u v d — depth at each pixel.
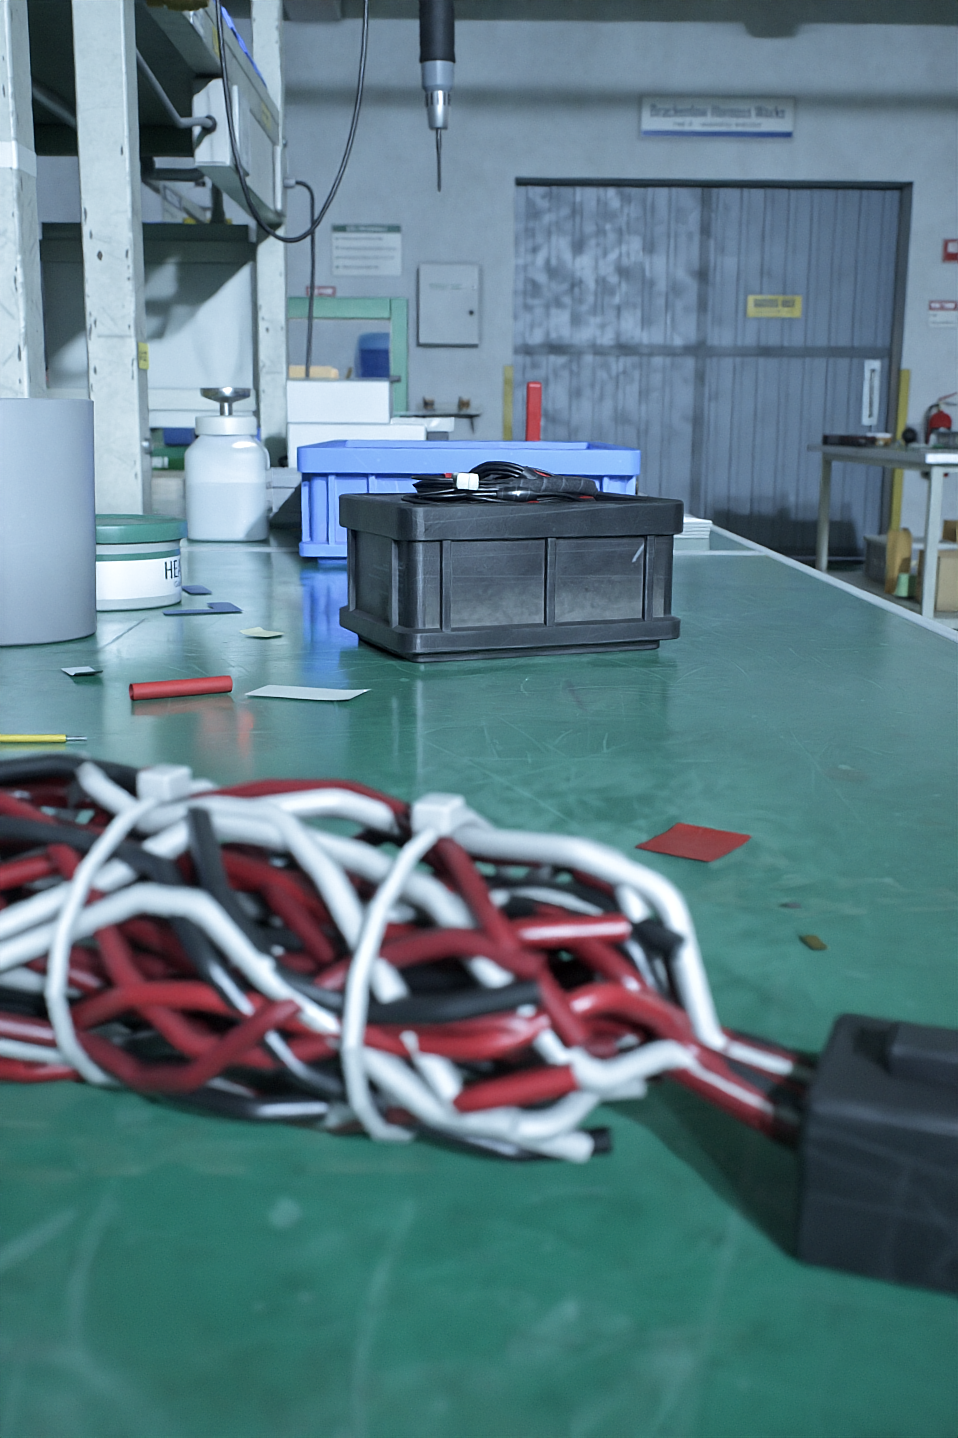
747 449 9.458
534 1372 0.150
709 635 0.658
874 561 6.581
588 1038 0.173
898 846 0.335
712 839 0.337
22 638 0.610
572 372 9.340
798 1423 0.143
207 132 1.599
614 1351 0.153
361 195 8.851
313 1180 0.187
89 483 0.627
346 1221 0.178
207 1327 0.157
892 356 9.289
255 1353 0.152
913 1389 0.148
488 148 8.804
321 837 0.186
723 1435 0.141
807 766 0.412
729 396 9.390
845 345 9.333
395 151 8.802
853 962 0.264
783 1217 0.179
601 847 0.192
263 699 0.502
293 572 0.907
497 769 0.405
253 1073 0.207
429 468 0.936
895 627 0.689
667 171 8.840
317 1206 0.181
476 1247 0.172
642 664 0.580
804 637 0.655
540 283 9.238
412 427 1.816
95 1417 0.143
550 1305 0.161
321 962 0.183
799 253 9.217
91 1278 0.165
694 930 0.279
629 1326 0.157
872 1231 0.164
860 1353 0.153
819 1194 0.166
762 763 0.415
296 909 0.186
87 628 0.634
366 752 0.424
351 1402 0.145
